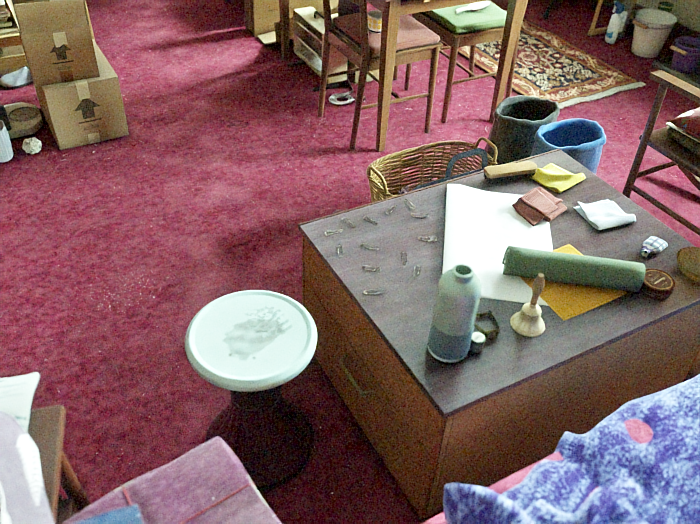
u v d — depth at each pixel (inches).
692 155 95.64
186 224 105.31
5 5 137.83
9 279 94.51
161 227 104.51
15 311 89.96
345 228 75.40
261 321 66.15
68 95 114.58
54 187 111.27
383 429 70.90
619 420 58.88
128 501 50.13
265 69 146.82
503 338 63.80
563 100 140.67
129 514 45.46
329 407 80.30
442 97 140.31
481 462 67.47
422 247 73.44
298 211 108.96
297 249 101.84
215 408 79.54
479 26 122.27
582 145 95.57
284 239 103.50
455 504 50.85
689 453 55.85
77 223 104.44
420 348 62.44
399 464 69.74
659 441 56.22
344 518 69.85
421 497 67.06
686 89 90.11
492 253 73.09
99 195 110.10
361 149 123.81
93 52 113.59
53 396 79.88
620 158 125.07
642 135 98.83
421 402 60.70
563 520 48.96
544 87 145.08
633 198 115.48
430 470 63.26
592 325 65.55
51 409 51.50
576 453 56.34
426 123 127.76
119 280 95.24
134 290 93.86
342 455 75.46
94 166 116.31
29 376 54.33
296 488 72.19
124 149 120.71
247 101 135.73
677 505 52.45
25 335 86.86
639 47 158.73
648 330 67.89
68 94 114.48
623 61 157.43
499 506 49.53
